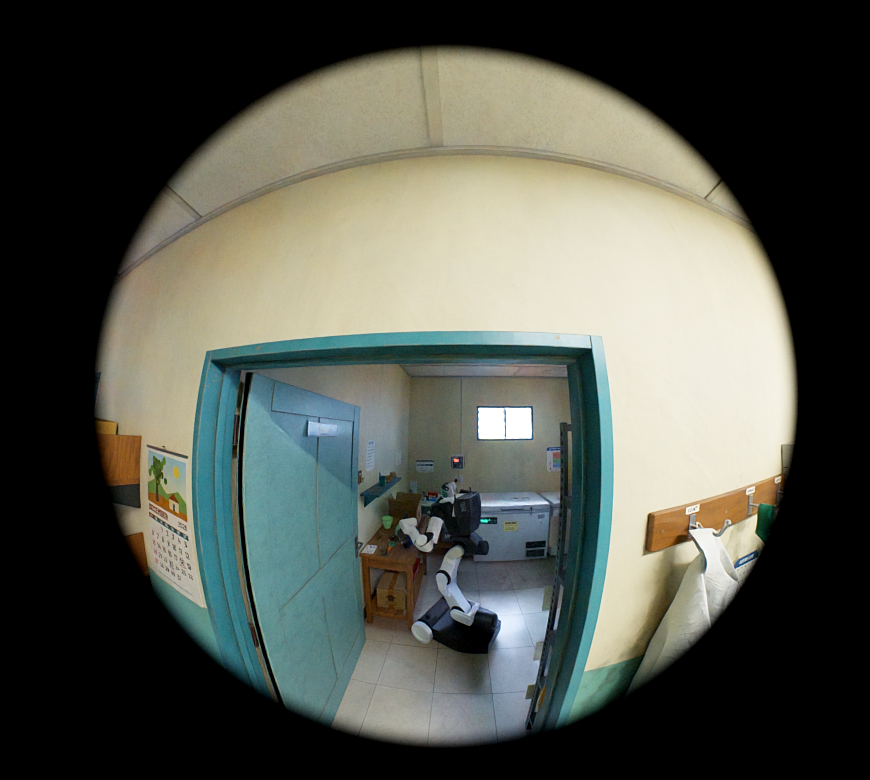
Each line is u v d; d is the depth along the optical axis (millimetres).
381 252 492
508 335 431
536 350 448
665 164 435
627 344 418
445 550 2984
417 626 1362
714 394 382
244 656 366
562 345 422
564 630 366
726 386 382
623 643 297
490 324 441
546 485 3438
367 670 994
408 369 3468
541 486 3441
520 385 3748
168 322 533
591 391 424
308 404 943
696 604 213
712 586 217
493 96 376
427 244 487
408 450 3671
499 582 2171
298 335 466
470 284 460
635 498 363
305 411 919
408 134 504
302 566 782
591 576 344
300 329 468
